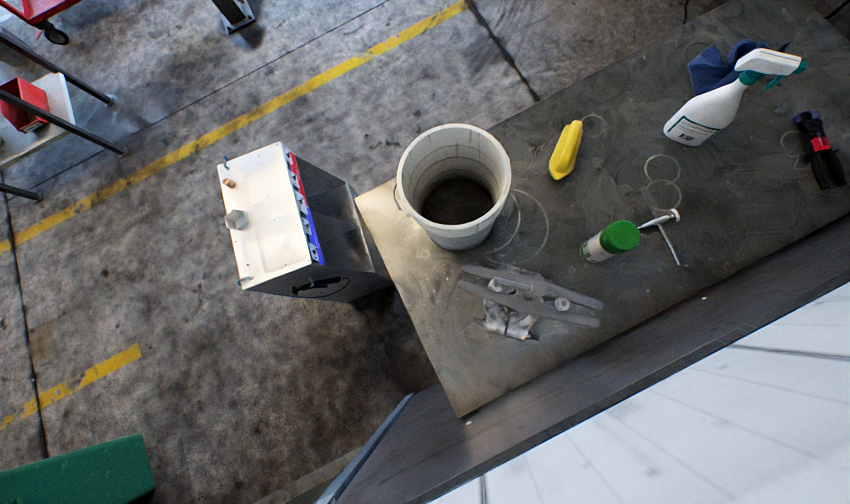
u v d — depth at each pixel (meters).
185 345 1.843
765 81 0.868
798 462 0.242
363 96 2.066
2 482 1.218
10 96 1.636
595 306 0.567
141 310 1.920
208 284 1.908
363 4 2.226
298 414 1.691
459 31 2.089
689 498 0.259
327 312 1.790
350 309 1.779
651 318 0.807
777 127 0.839
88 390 1.850
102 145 2.058
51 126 1.912
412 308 0.845
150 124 2.211
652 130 0.875
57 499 1.330
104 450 1.563
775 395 0.323
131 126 2.226
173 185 2.084
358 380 1.694
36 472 1.314
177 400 1.780
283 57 2.206
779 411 0.300
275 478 1.637
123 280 1.977
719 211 0.810
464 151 0.723
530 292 0.502
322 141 2.029
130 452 1.661
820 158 0.792
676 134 0.837
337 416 1.667
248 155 1.084
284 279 1.029
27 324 1.987
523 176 0.888
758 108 0.855
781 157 0.821
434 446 0.703
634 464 0.330
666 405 0.403
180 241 1.990
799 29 0.889
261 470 1.653
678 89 0.891
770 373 0.360
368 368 1.701
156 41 2.369
